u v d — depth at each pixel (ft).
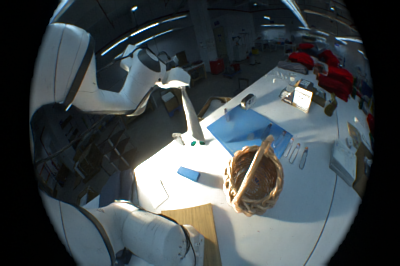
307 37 12.289
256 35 31.828
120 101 0.748
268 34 27.437
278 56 18.371
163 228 0.455
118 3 6.103
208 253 0.929
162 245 0.356
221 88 11.888
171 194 1.839
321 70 3.363
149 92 0.952
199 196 1.708
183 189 1.876
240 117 2.930
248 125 2.619
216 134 2.723
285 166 1.541
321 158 1.177
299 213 0.848
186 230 0.988
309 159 1.348
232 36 17.731
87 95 0.347
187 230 1.048
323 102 1.914
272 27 24.580
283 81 3.807
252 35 20.593
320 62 4.947
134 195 1.908
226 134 2.625
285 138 1.947
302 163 1.389
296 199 1.037
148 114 12.469
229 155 2.178
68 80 0.173
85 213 0.174
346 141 0.794
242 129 2.585
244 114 2.973
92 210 0.248
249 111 3.005
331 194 0.589
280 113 2.552
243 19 17.499
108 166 7.197
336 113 1.524
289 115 2.375
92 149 7.021
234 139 2.437
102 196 1.589
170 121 9.700
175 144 2.873
